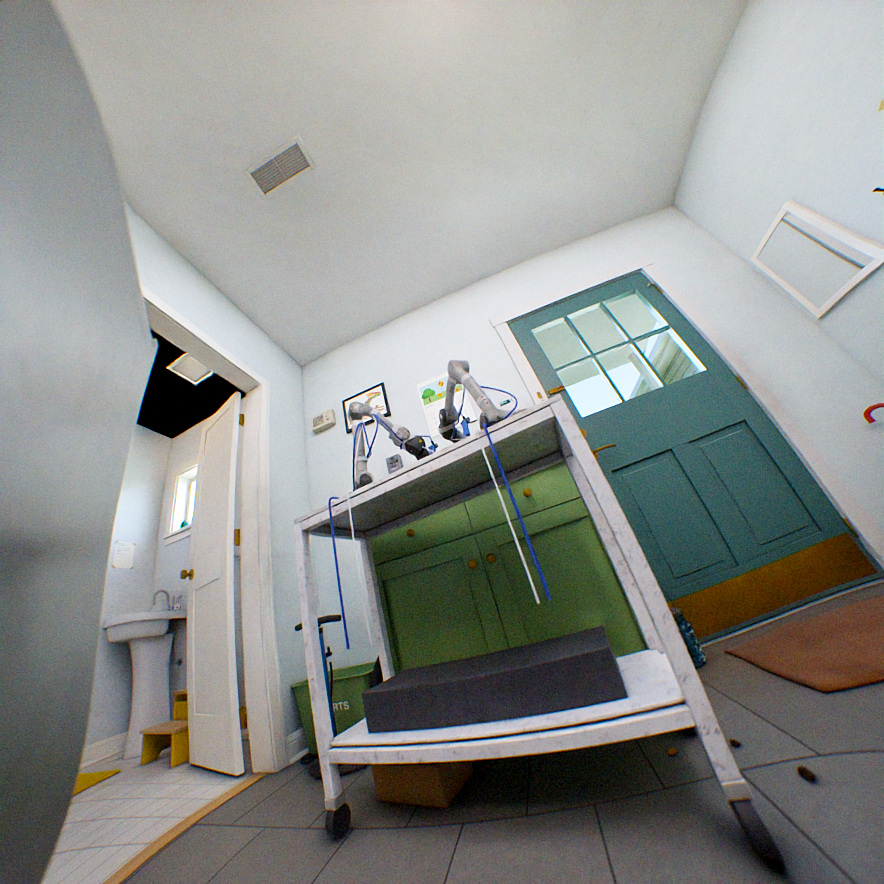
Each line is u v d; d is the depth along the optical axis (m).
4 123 0.127
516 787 0.657
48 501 0.170
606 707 0.515
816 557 1.062
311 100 1.140
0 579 0.131
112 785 1.102
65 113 0.158
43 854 0.159
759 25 1.134
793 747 0.473
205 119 1.086
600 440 1.551
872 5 0.941
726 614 1.114
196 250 1.546
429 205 1.697
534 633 0.990
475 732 0.582
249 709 1.152
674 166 1.707
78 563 0.204
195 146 1.153
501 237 1.979
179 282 1.471
